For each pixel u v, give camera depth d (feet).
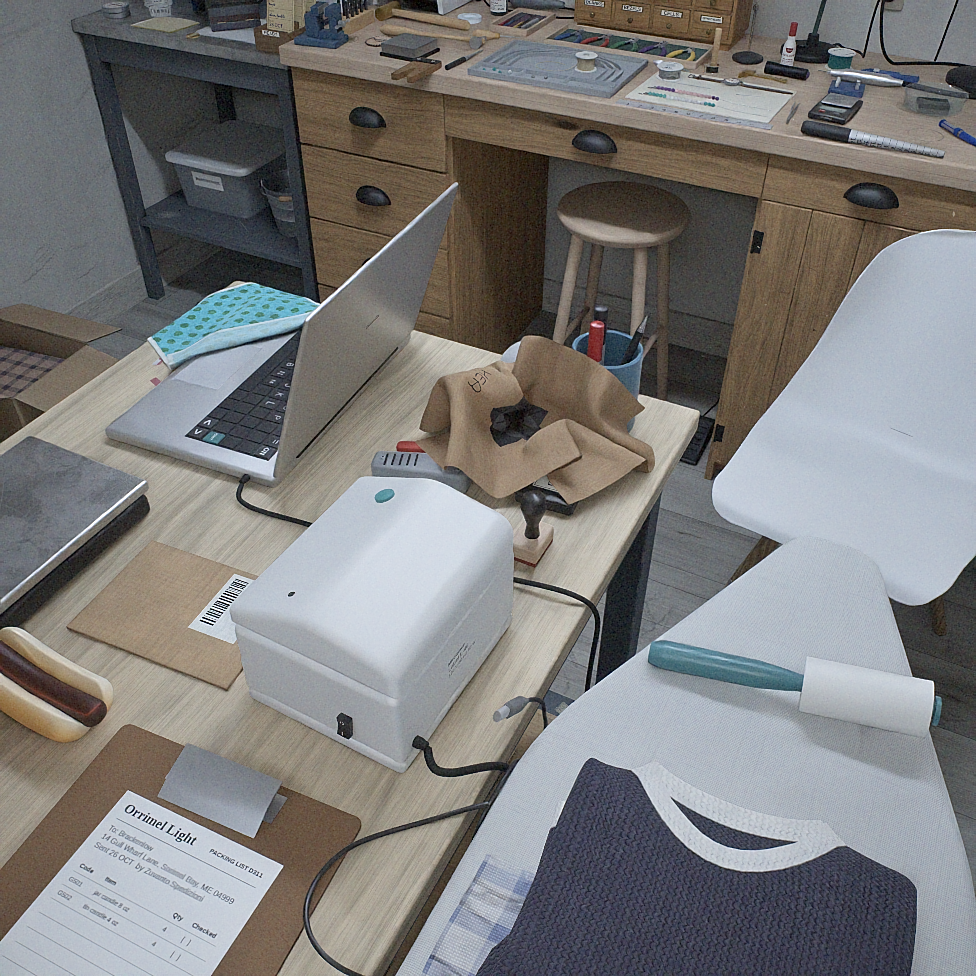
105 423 3.725
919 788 2.536
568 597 3.046
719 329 9.291
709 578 7.186
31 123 8.438
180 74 8.339
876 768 2.582
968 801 5.785
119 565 3.144
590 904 2.160
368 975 2.170
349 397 3.725
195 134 10.262
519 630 2.942
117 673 2.810
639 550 4.091
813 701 2.624
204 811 2.455
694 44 7.290
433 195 7.564
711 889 2.217
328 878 2.330
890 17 7.138
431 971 2.173
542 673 2.818
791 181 6.219
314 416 3.418
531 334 9.759
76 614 2.983
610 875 2.220
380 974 2.229
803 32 7.469
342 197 7.992
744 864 2.282
